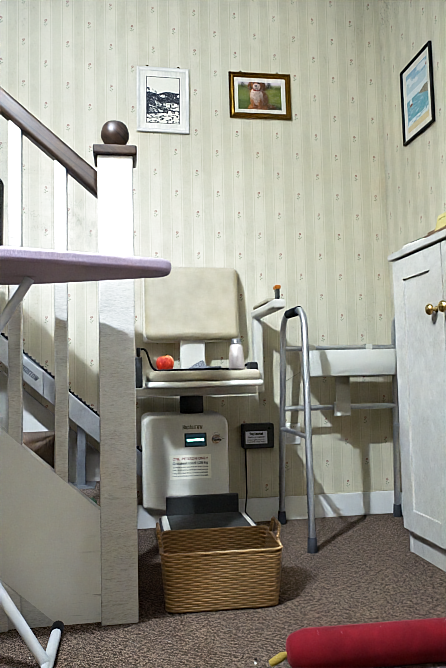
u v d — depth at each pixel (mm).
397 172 2523
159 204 2478
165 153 2497
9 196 1508
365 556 1942
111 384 1486
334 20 2660
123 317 1502
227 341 2416
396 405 2457
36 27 2450
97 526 1482
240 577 1522
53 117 2435
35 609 1446
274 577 1534
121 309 1503
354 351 2261
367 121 2650
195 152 2517
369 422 2552
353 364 2260
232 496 2139
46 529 1463
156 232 2467
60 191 1529
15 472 1461
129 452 1481
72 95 2453
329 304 2562
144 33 2520
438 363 1754
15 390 1477
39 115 2426
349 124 2636
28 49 2439
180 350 2379
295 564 1877
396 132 2528
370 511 2509
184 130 2504
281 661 1195
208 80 2549
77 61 2467
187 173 2506
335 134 2622
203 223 2501
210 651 1297
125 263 1259
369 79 2666
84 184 1538
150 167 2483
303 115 2605
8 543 1447
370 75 2668
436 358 1765
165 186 2487
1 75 2414
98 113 2465
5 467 1459
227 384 1989
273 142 2575
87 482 2259
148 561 1941
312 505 2009
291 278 2544
